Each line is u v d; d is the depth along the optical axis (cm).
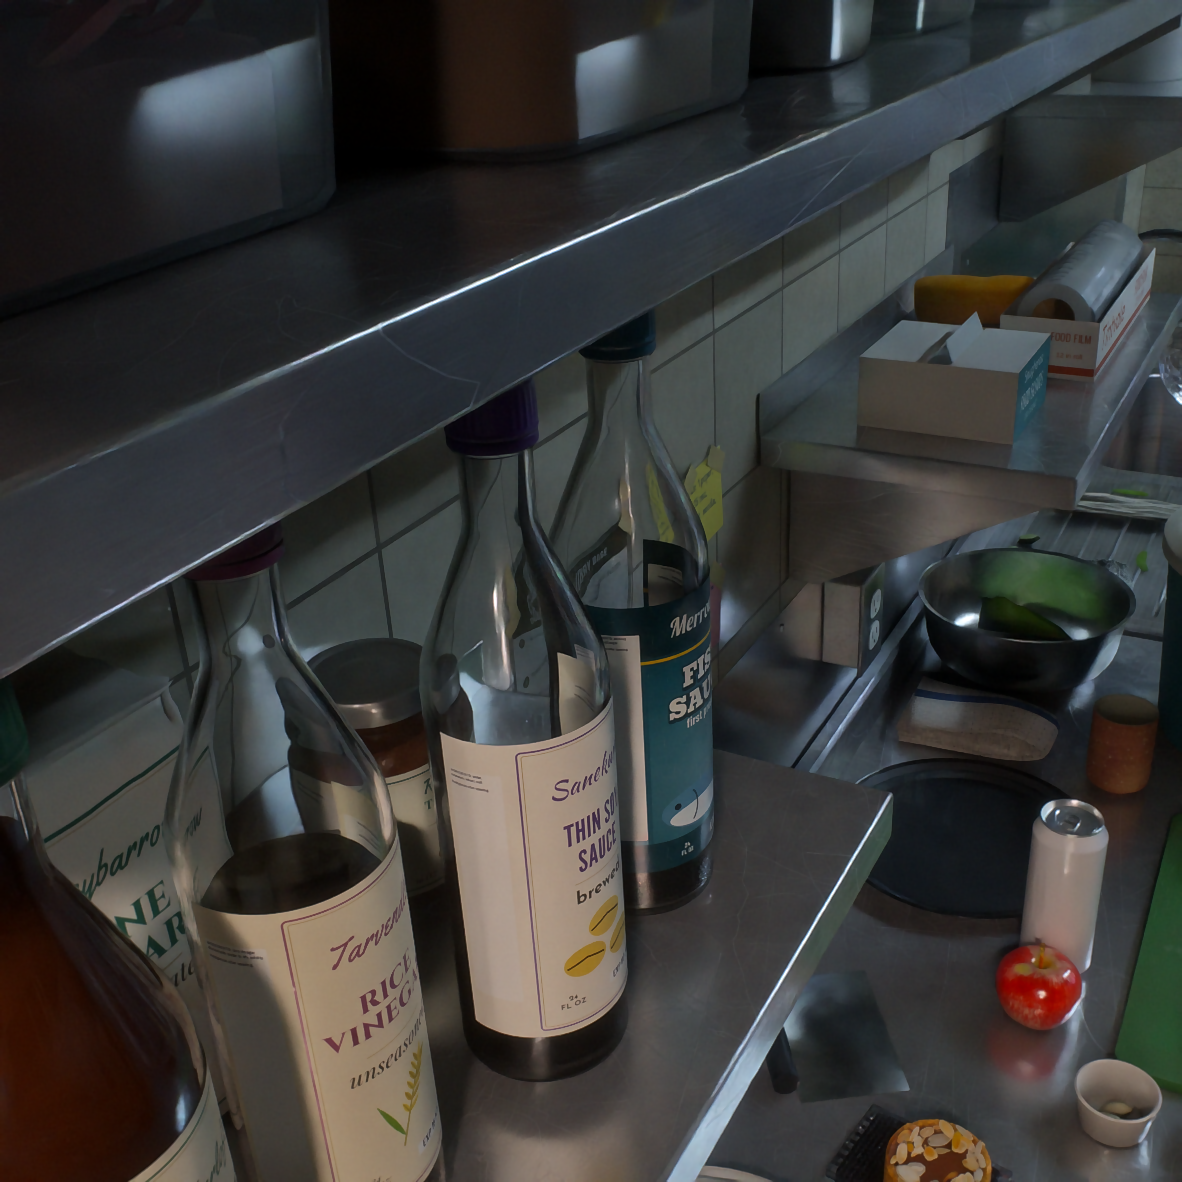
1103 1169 106.9
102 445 21.5
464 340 29.7
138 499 22.3
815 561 134.3
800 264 124.8
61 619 21.3
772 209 43.7
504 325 31.0
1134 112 167.3
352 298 28.6
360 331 26.6
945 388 118.1
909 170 149.0
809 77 60.7
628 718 59.4
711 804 64.5
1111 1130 107.4
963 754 160.0
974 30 78.3
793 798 72.7
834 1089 115.6
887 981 127.1
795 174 45.0
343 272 30.8
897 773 154.6
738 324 114.5
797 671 144.5
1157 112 166.0
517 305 31.4
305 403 25.5
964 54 66.6
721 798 73.1
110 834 46.4
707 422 112.4
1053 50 75.6
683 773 61.4
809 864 67.7
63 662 49.6
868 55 68.2
